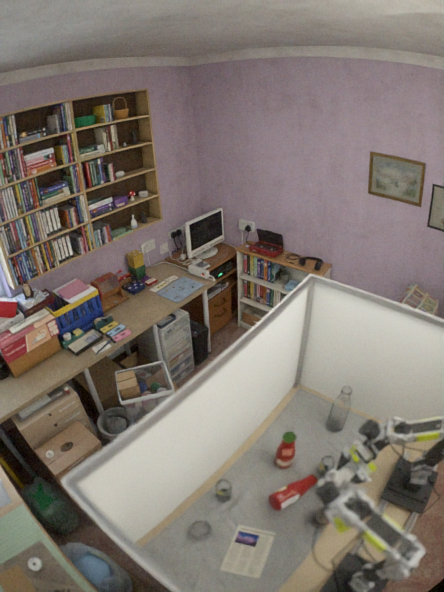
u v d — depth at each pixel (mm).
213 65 2457
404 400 1261
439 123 1519
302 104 2142
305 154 2323
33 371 1912
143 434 854
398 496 994
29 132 1758
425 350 1114
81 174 2114
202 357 2917
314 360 1560
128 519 938
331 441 1356
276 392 1515
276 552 944
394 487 1030
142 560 505
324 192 2357
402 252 2097
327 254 2565
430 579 960
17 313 2029
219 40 1761
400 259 2129
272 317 1166
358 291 1246
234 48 2113
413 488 970
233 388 1156
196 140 2965
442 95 1410
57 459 1613
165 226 3022
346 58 1738
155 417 844
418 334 1117
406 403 1257
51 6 716
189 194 3120
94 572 1003
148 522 1044
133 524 972
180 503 1177
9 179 1760
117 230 2595
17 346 1808
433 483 981
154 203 2738
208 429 1120
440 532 1217
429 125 1576
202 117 2798
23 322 1909
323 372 1549
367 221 2207
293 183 2508
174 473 1051
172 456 1002
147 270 2896
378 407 1381
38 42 1118
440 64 1303
